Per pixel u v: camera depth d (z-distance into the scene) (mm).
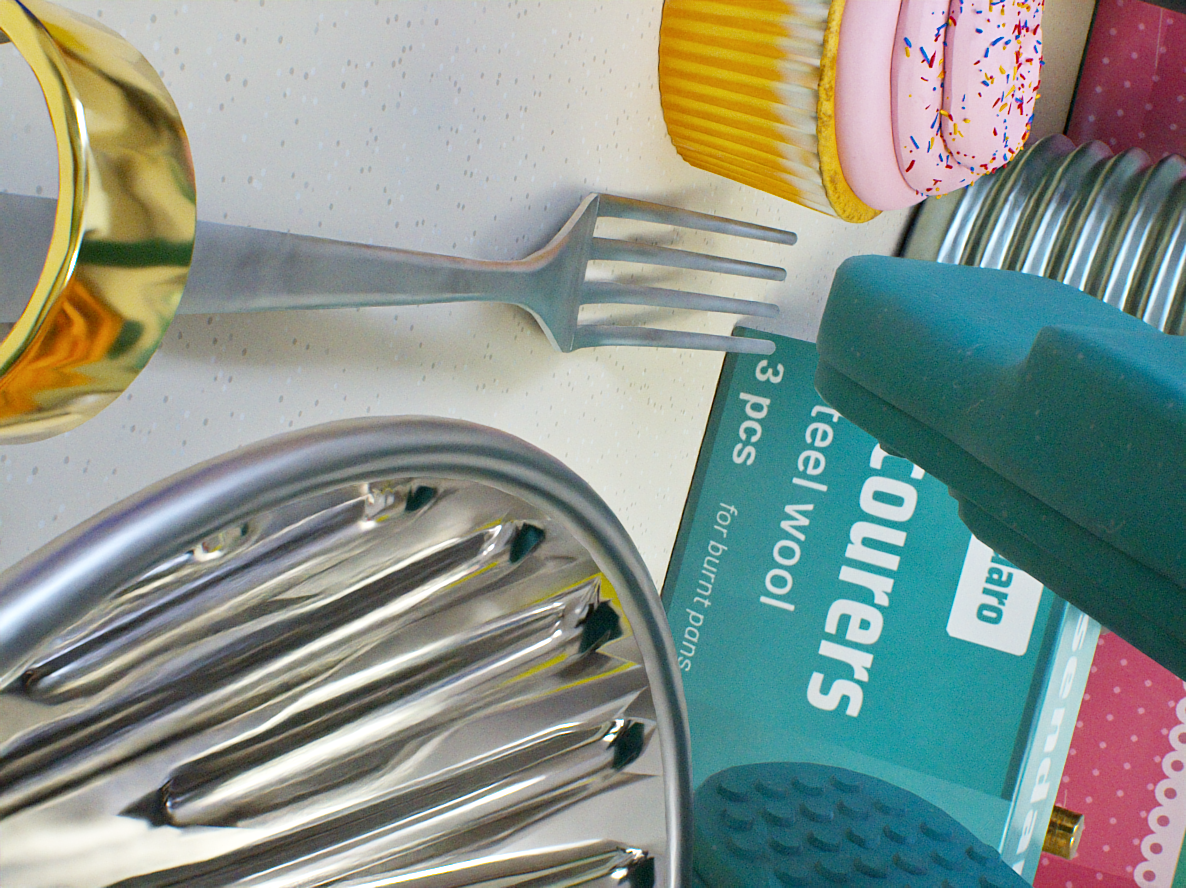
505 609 118
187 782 128
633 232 318
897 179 308
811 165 304
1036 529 128
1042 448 126
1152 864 590
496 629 120
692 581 365
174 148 106
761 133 306
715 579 363
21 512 199
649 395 341
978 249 440
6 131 184
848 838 165
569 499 106
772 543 359
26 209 184
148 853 134
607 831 137
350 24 231
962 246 445
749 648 358
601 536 112
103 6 192
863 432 355
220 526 77
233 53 212
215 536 82
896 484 352
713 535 364
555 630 119
